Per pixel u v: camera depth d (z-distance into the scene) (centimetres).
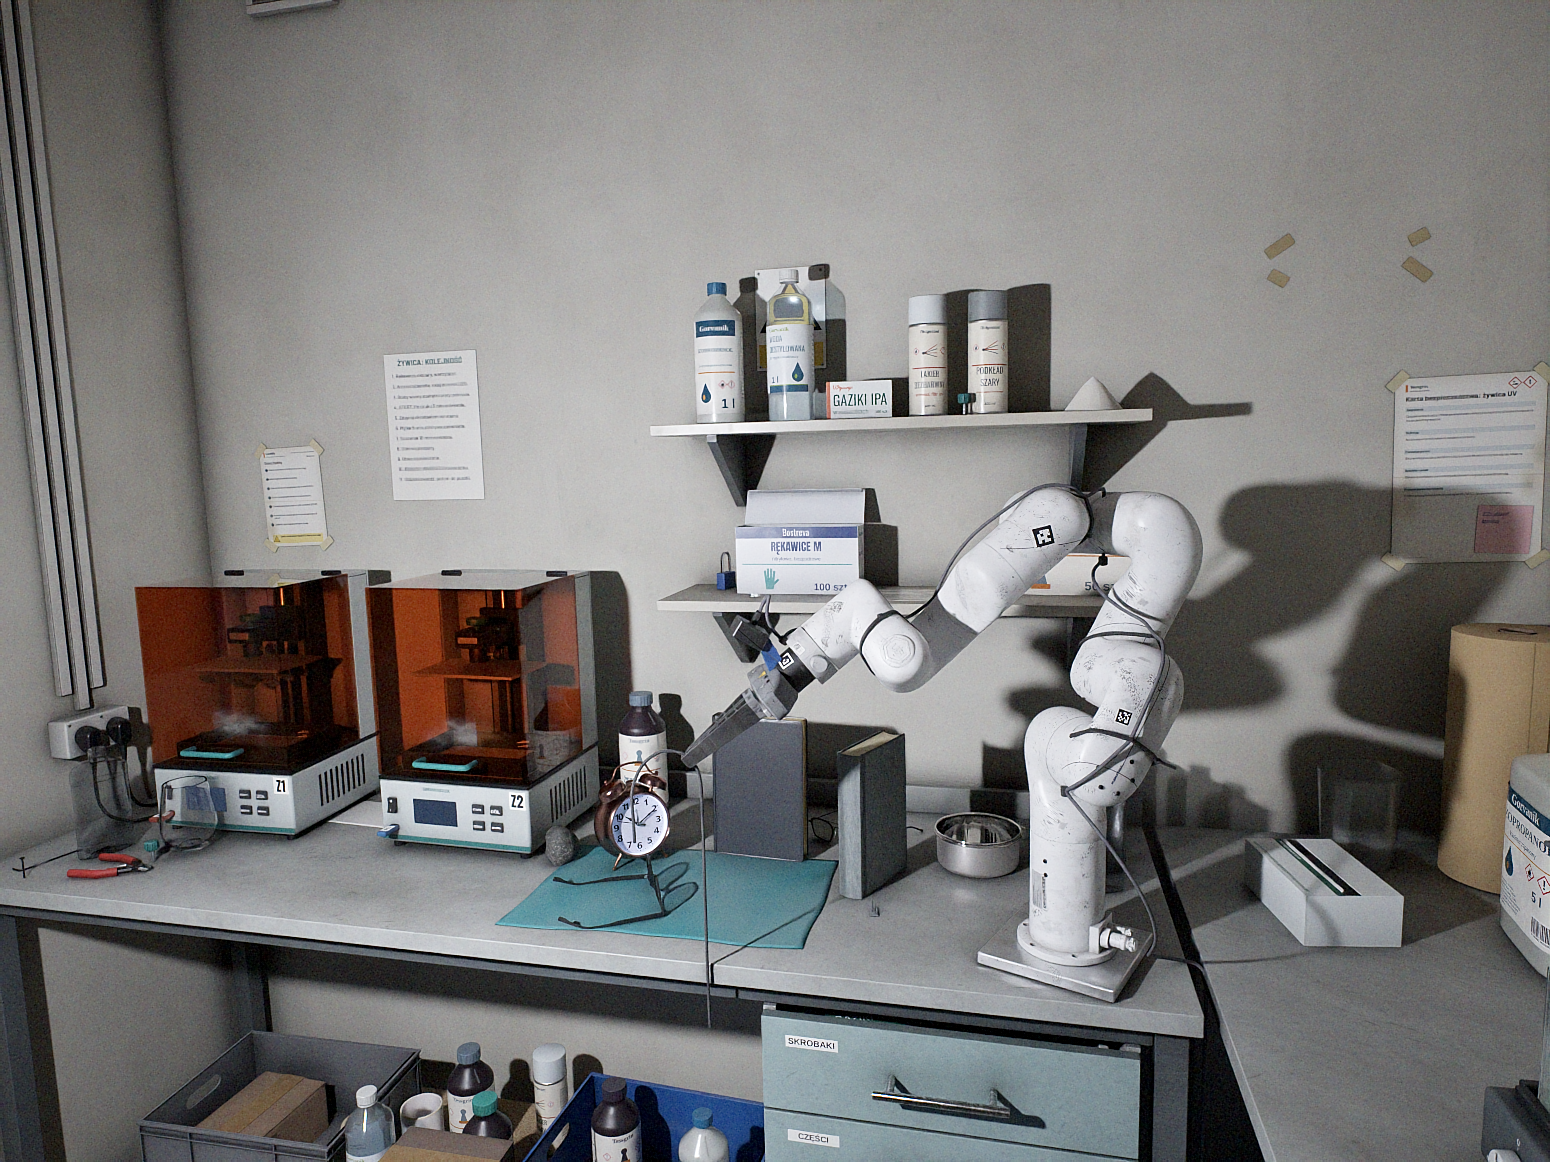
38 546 181.2
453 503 203.3
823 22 173.7
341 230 201.8
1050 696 178.6
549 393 195.1
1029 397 173.1
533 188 190.6
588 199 188.2
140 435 202.1
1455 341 156.3
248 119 203.9
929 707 184.3
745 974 129.8
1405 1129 96.2
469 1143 169.7
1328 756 168.5
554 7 185.2
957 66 169.2
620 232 187.5
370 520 208.7
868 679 186.5
